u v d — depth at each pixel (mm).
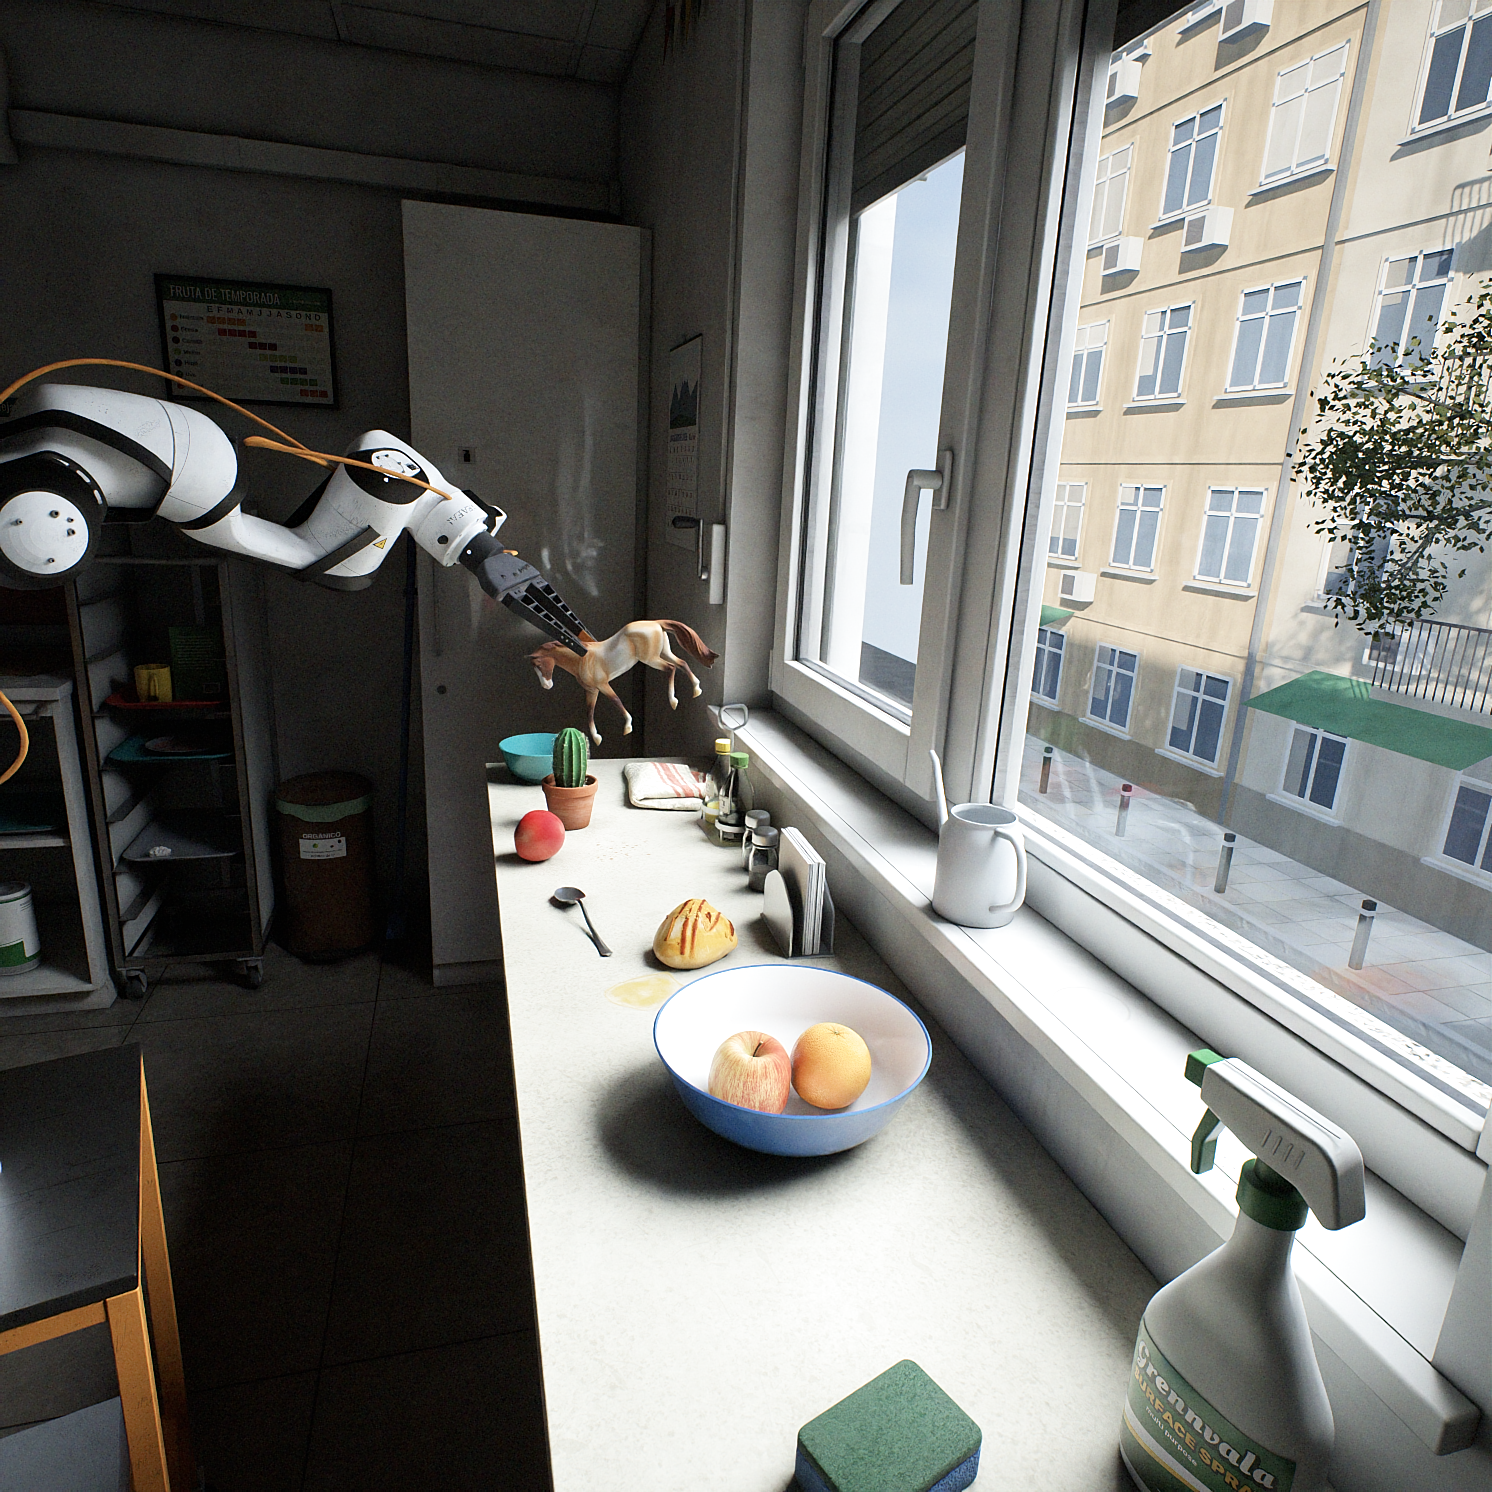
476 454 2449
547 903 1305
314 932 2909
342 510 1142
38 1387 1566
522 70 2751
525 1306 1762
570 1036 1002
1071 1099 827
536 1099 899
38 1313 815
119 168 2581
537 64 2708
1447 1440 489
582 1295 688
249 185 2668
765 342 1743
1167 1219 716
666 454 2354
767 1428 598
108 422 887
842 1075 864
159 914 2922
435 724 2600
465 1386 1604
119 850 2604
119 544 2673
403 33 2555
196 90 2581
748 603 1864
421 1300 1764
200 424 962
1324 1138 472
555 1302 681
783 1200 788
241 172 2655
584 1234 743
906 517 1167
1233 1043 782
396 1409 1559
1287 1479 491
